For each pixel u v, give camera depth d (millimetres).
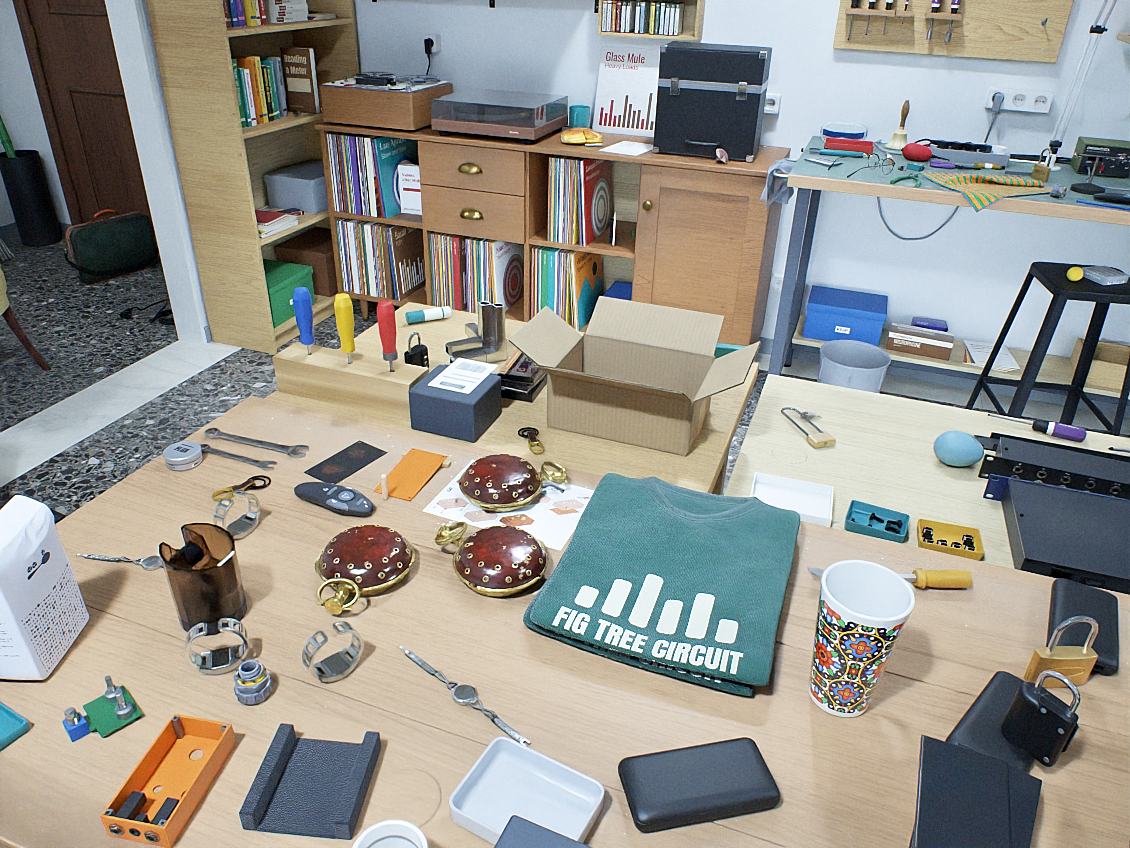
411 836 686
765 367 3384
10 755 792
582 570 998
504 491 1141
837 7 2836
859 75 2907
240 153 2984
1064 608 974
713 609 948
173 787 764
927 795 718
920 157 2673
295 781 772
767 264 3099
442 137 3089
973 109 2829
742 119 2779
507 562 999
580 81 3265
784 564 1013
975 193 2327
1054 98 2731
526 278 3266
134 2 2806
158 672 888
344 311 1383
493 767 792
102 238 3990
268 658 910
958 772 739
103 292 3932
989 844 679
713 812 741
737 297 2974
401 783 778
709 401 1449
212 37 2806
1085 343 2742
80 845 715
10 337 3466
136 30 2855
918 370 3025
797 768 803
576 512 1161
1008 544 1186
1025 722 784
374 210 3389
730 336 3060
